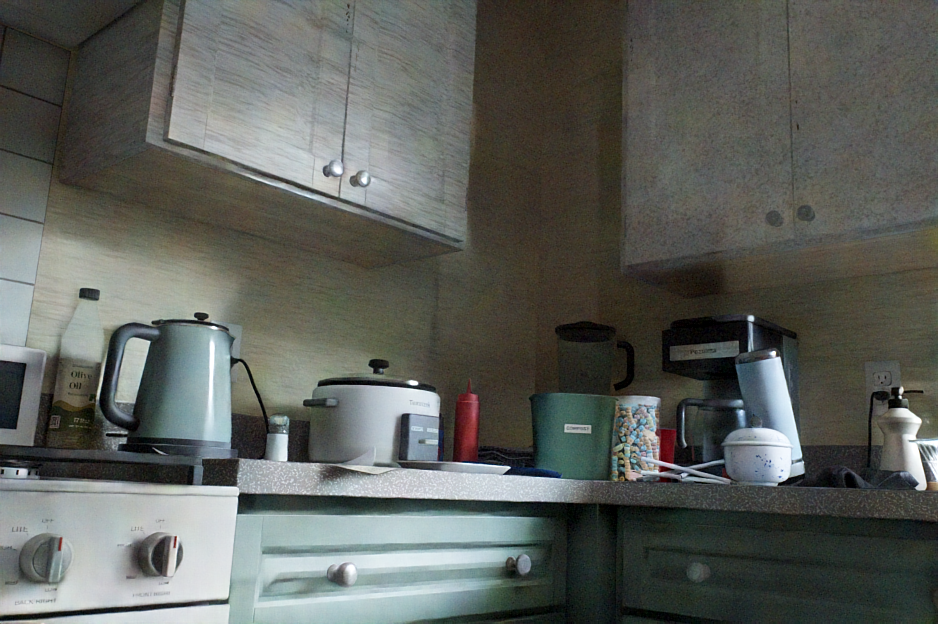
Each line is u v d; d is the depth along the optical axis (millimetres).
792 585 1260
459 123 1789
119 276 1542
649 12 1974
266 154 1418
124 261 1552
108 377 1297
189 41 1331
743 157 1752
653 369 2166
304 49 1504
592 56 2487
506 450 1828
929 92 1531
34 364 1326
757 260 1768
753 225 1707
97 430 1463
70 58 1517
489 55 2410
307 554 1070
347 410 1541
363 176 1529
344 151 1545
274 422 1427
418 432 1548
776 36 1749
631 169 1927
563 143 2499
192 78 1329
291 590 1047
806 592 1248
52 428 1354
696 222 1802
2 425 1282
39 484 786
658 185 1880
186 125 1312
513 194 2425
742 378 1569
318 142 1502
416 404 1572
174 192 1504
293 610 1037
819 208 1624
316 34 1535
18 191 1422
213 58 1361
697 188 1808
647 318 2205
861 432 1809
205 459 1008
